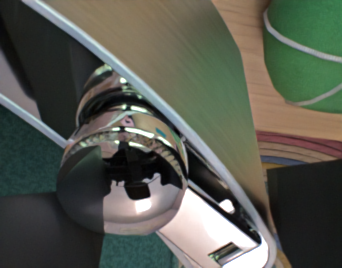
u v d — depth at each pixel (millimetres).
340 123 300
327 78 224
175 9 139
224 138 117
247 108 157
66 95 98
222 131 118
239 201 112
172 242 109
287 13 218
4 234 76
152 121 92
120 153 86
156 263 408
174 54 118
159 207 91
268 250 120
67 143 94
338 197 78
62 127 102
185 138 103
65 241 97
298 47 219
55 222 94
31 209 85
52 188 427
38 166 438
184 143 103
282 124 300
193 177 108
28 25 90
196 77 122
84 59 94
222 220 105
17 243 80
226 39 176
